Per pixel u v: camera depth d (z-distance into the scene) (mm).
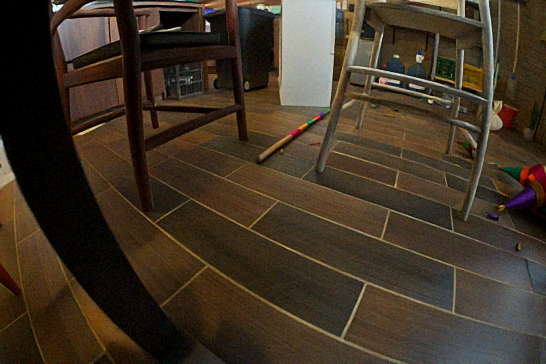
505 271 329
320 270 424
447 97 2202
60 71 569
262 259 452
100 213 173
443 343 246
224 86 2135
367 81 950
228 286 394
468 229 477
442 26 486
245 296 377
